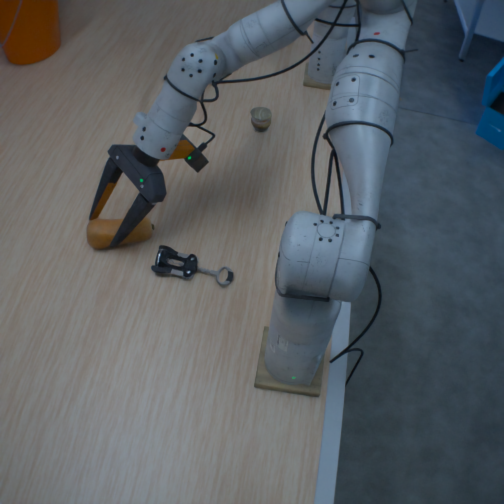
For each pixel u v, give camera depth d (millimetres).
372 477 1440
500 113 2402
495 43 3255
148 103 1234
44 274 906
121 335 838
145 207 847
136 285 901
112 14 1558
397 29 631
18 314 851
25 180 1057
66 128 1169
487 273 1938
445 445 1501
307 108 1243
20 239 955
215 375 802
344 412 1574
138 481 689
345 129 572
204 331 851
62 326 842
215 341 840
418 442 1509
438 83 2799
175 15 1550
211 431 744
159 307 875
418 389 1625
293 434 746
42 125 1177
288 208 1029
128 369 801
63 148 1123
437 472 1445
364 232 539
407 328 1772
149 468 703
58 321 847
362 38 647
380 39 601
